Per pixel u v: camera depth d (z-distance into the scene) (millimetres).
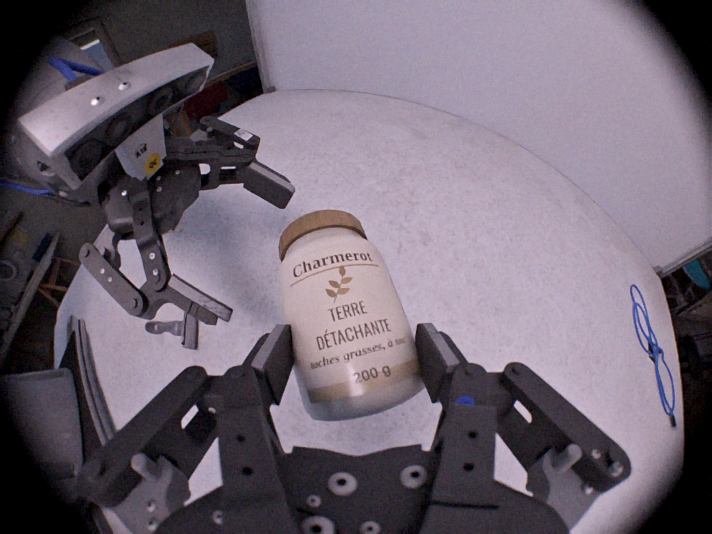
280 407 155
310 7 284
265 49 471
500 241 245
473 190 293
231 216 270
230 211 275
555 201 301
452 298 209
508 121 383
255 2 256
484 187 299
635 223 231
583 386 130
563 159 340
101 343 146
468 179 307
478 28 207
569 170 347
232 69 1200
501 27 172
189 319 175
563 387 139
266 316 200
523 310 197
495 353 176
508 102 338
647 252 221
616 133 157
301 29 371
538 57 180
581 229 267
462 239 245
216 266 229
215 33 920
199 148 91
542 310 194
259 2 259
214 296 209
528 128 357
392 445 138
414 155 334
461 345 184
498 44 217
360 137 366
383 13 267
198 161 91
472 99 397
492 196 289
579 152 285
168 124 1302
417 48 339
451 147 359
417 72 410
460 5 171
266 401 61
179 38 645
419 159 328
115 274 50
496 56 249
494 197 288
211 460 110
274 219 263
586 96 164
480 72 315
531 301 201
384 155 332
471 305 204
